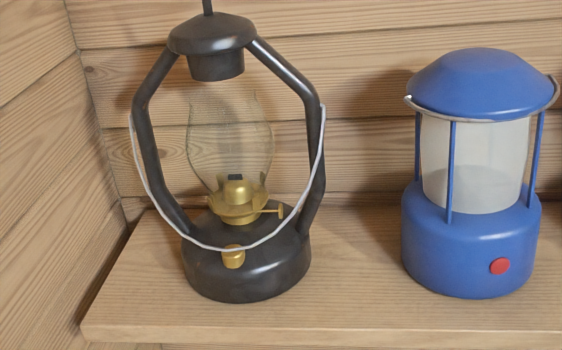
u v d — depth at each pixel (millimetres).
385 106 612
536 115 597
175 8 586
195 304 555
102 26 605
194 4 582
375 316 517
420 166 643
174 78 625
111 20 601
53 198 565
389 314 517
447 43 571
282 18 578
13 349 495
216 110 639
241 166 671
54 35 577
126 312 555
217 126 651
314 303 539
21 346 511
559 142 608
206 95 631
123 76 631
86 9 598
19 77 516
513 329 487
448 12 555
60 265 574
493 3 546
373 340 509
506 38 561
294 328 515
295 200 686
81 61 629
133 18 597
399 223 636
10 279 494
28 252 521
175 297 567
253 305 546
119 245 712
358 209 668
